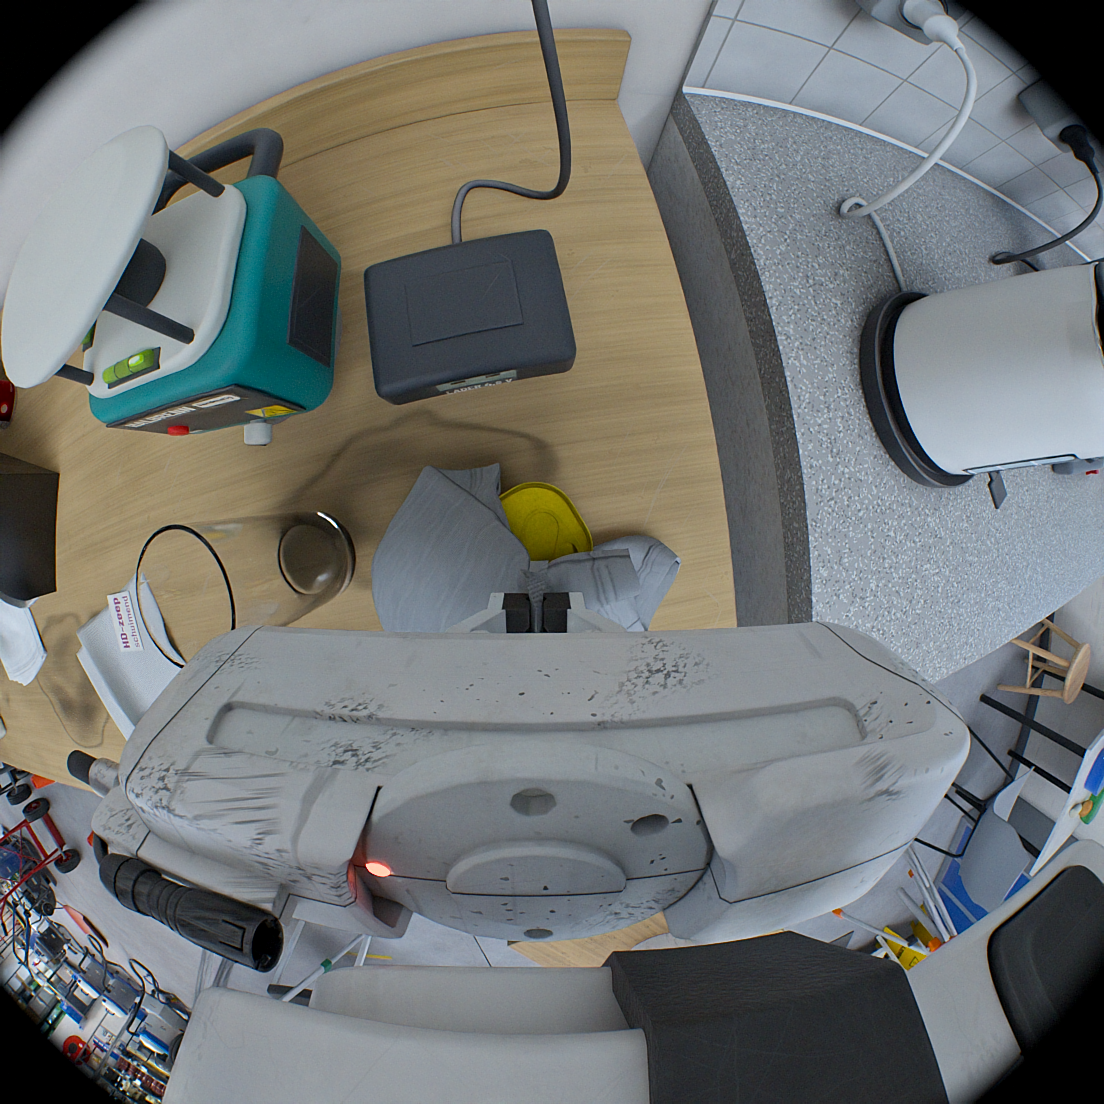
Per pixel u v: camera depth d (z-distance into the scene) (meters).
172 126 0.139
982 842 0.875
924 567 0.307
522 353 0.246
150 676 0.309
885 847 0.056
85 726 0.319
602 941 0.567
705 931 0.061
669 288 0.278
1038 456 0.163
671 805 0.057
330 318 0.237
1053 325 0.105
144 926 1.539
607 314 0.281
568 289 0.277
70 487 0.278
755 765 0.068
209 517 0.292
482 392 0.287
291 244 0.175
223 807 0.054
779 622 0.367
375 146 0.248
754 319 0.298
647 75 0.224
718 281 0.332
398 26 0.139
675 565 0.294
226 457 0.285
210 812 0.052
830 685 0.088
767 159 0.248
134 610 0.300
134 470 0.281
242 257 0.149
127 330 0.137
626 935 0.566
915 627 0.315
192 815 0.051
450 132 0.249
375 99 0.202
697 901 0.065
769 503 0.352
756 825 0.051
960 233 0.254
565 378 0.287
